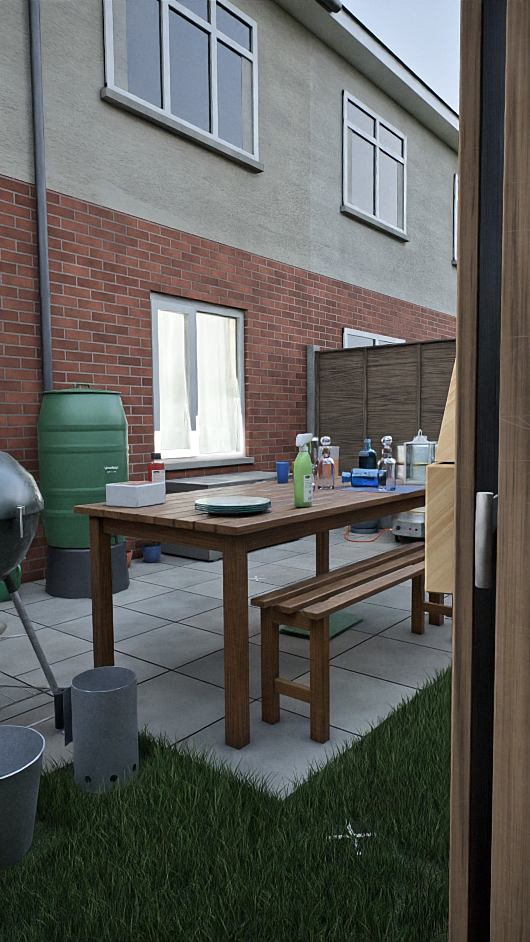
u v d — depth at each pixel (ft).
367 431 20.559
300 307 21.316
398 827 5.225
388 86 24.668
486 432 1.481
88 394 12.399
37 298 13.779
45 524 12.724
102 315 15.115
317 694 6.779
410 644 9.772
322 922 4.334
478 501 1.289
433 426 19.123
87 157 14.618
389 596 12.464
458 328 1.314
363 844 5.163
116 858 5.027
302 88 20.915
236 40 18.298
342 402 21.095
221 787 5.770
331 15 20.339
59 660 9.258
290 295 20.856
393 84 24.525
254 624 10.817
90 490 12.389
